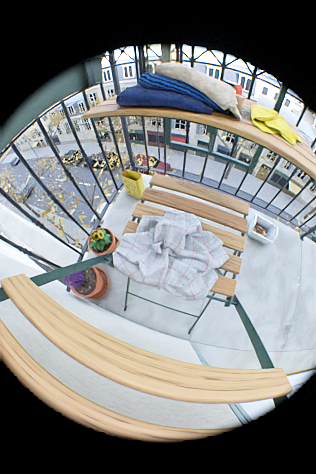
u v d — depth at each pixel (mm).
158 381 94
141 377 94
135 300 791
